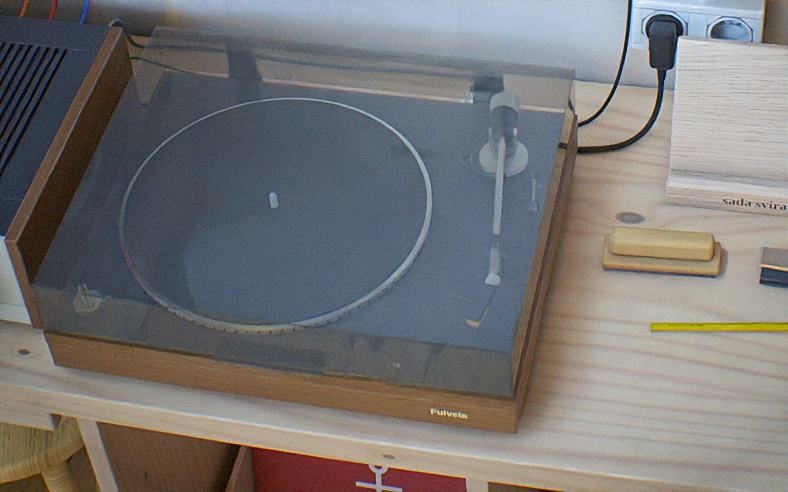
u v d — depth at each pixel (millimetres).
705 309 1654
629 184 1785
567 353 1625
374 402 1546
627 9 1821
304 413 1591
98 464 1758
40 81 1765
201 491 2068
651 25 1758
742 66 1705
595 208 1763
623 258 1692
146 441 1859
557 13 1860
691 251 1672
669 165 1775
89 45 1793
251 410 1596
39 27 1820
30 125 1707
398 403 1539
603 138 1837
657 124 1848
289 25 1955
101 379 1632
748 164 1751
